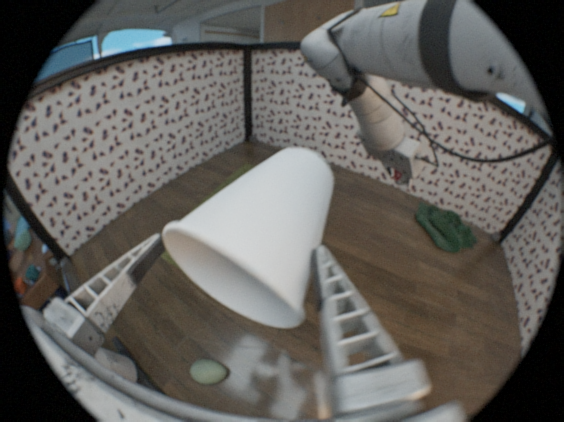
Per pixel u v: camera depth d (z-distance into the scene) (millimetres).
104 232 580
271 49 814
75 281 395
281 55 819
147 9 830
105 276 61
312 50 170
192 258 117
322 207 118
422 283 506
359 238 651
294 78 872
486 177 589
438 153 699
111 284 56
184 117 784
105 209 590
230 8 1168
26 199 255
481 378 221
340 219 720
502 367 211
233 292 128
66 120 324
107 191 578
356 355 362
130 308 393
